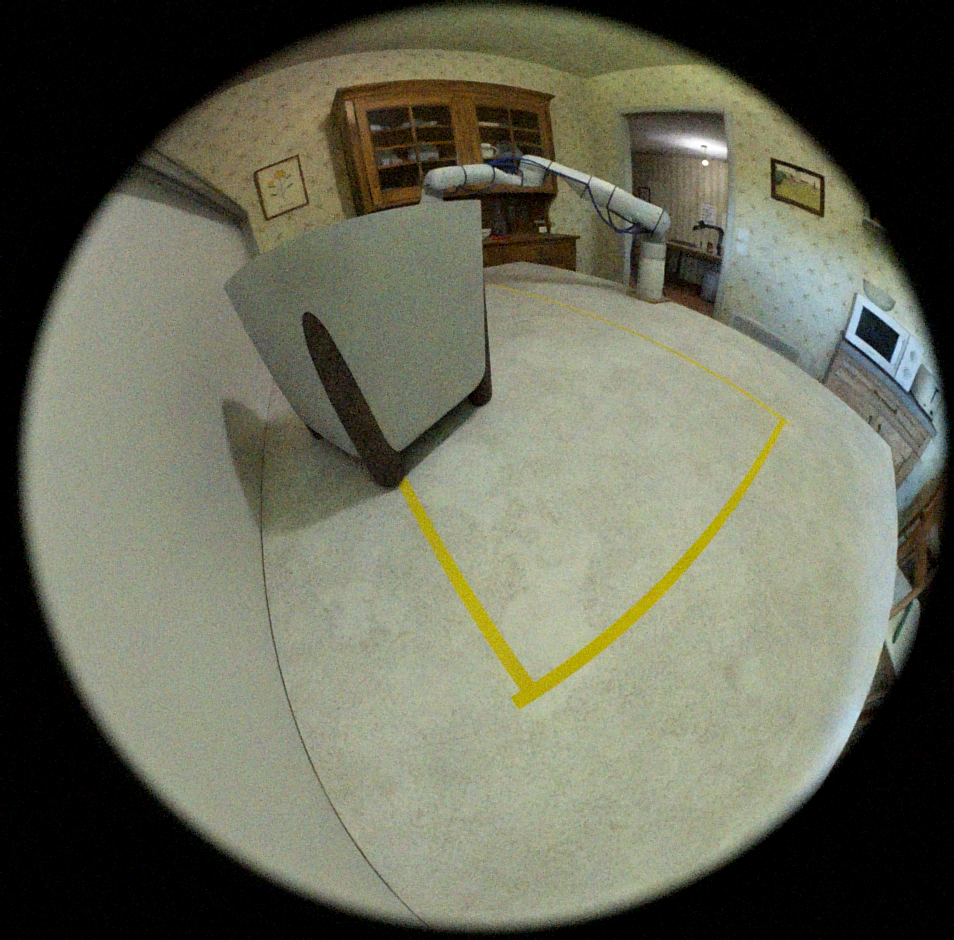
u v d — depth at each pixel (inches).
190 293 11.14
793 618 7.10
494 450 16.13
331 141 32.06
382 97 23.48
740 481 12.49
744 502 11.61
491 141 39.23
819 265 25.12
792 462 12.55
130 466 5.15
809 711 3.91
